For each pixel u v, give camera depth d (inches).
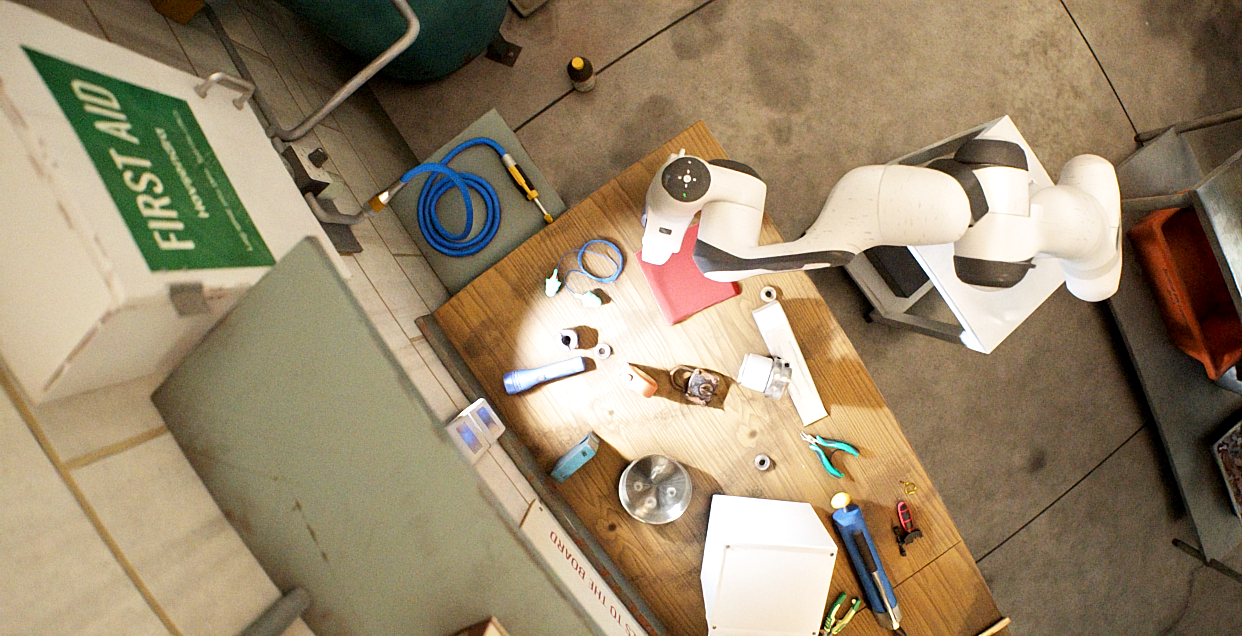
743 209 37.54
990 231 30.66
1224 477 77.32
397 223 59.32
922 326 65.36
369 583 20.58
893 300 76.62
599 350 51.78
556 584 20.55
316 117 39.41
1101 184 35.16
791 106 81.22
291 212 27.02
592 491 53.68
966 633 55.85
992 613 55.51
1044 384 86.87
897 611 52.96
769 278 50.74
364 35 52.35
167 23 34.65
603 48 80.19
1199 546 82.37
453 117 81.78
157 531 17.07
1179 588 92.67
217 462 19.97
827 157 82.27
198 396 19.59
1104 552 91.36
